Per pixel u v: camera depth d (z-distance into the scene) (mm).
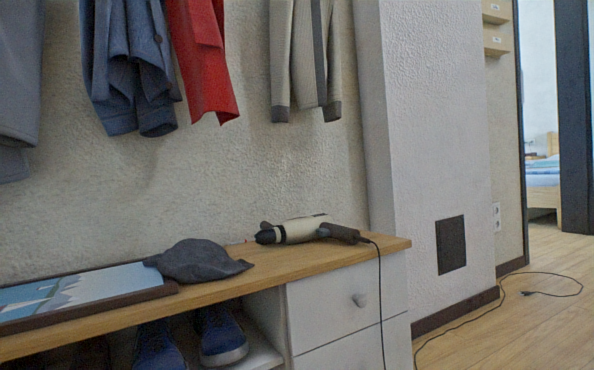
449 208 1271
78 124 801
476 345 1097
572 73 2243
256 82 1025
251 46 1015
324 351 715
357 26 1192
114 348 803
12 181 683
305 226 888
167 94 804
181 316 899
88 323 495
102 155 826
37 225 764
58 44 780
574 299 1353
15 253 746
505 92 1694
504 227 1706
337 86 1008
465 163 1316
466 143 1317
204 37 738
